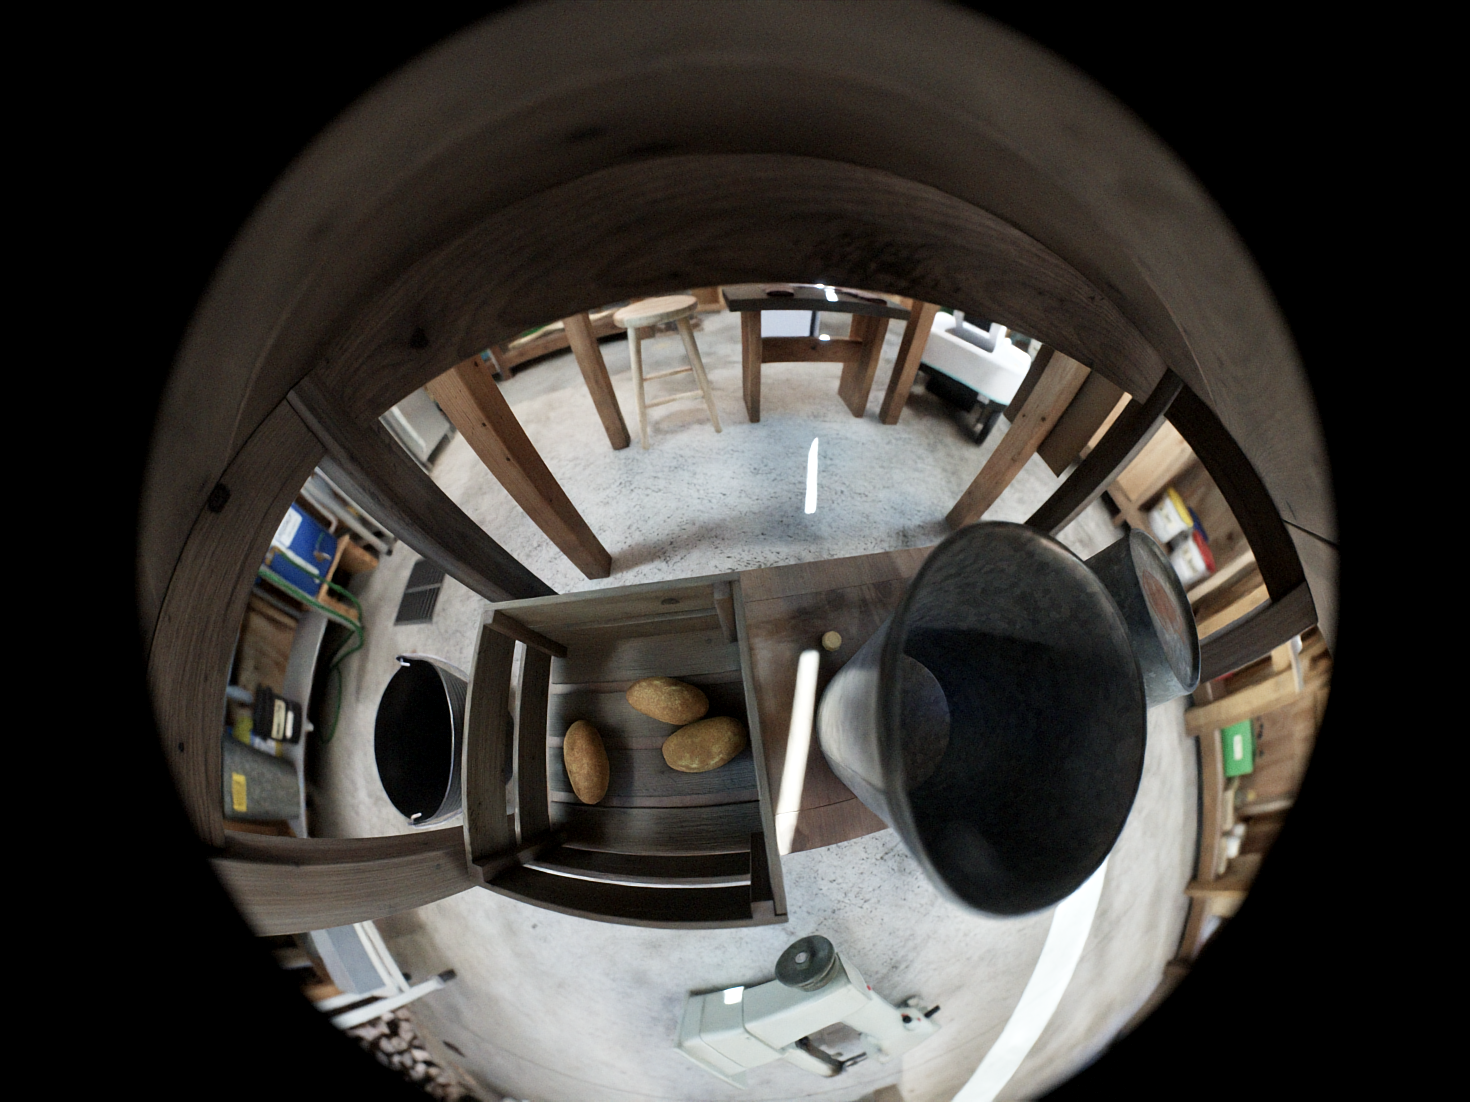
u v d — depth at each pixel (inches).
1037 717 8.54
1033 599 8.73
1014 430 18.10
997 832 6.08
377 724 12.14
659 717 14.21
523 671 14.18
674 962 10.92
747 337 30.36
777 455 36.30
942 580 9.88
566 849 10.99
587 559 24.94
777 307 25.41
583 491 34.89
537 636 15.18
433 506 9.65
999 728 10.61
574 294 5.07
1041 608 8.54
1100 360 5.54
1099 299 3.33
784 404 42.74
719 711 16.26
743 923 5.90
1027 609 9.15
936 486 33.18
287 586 11.09
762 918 5.90
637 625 15.88
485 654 11.46
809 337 32.34
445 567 11.66
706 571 28.24
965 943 8.69
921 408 43.01
